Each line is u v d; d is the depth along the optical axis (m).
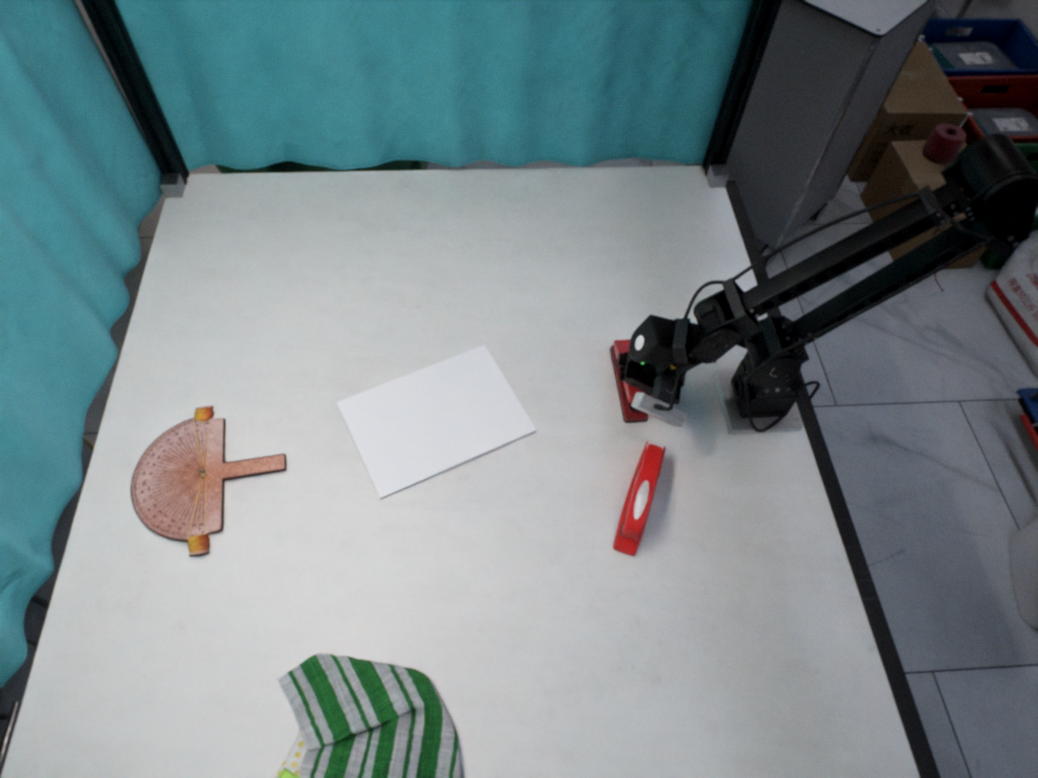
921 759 1.015
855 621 1.115
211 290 1.428
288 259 1.480
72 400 1.223
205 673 1.039
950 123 2.620
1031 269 2.403
